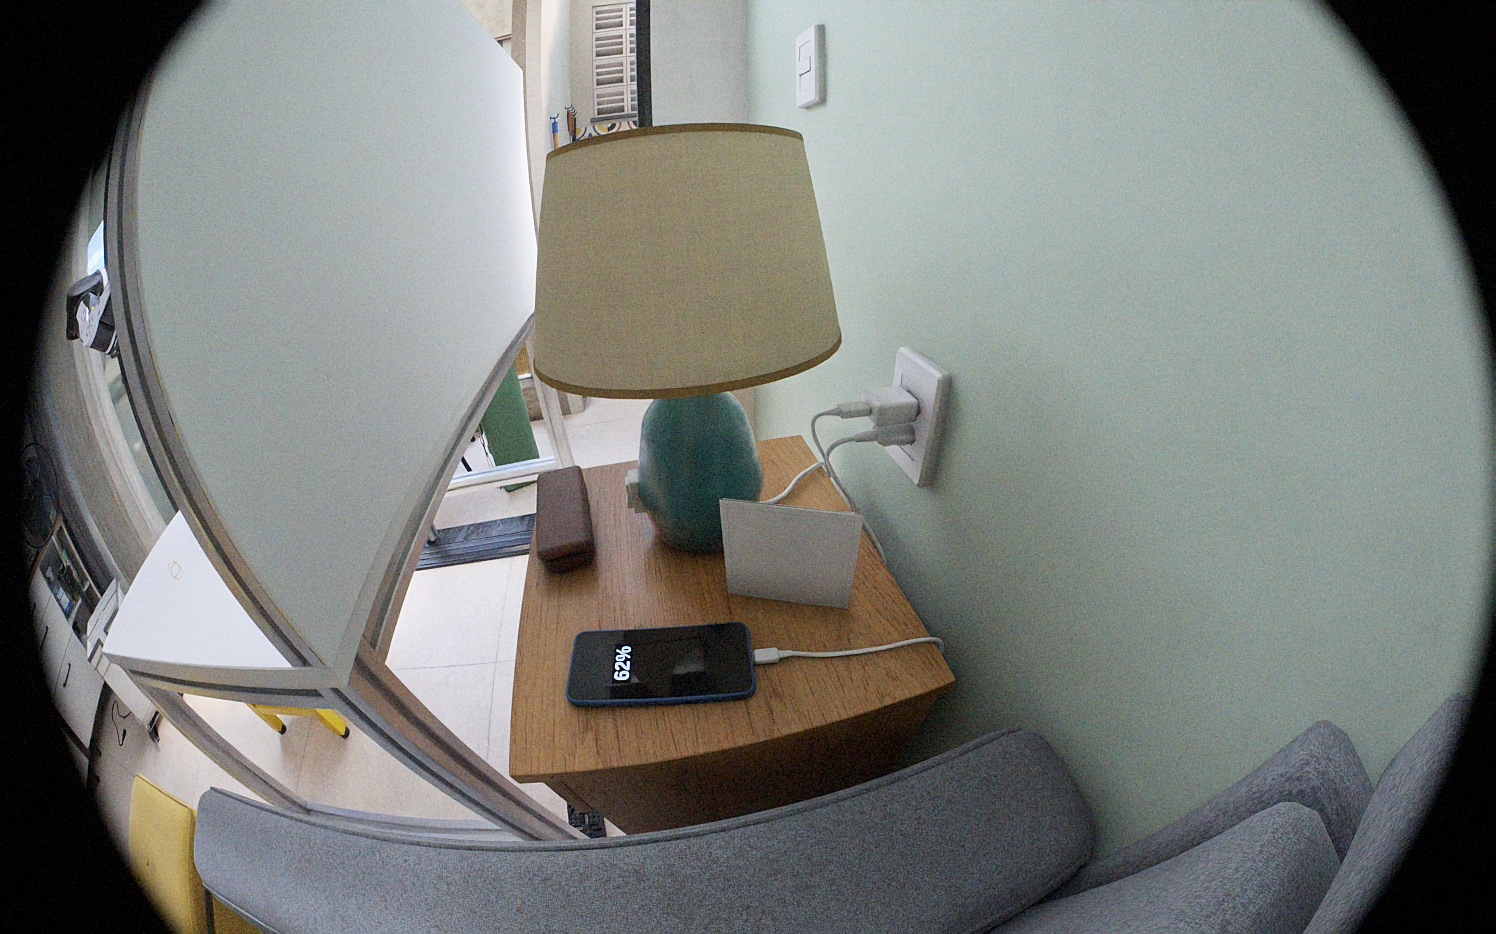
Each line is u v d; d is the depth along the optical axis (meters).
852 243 0.506
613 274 0.257
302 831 0.158
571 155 0.233
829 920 0.184
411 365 0.366
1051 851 0.197
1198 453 0.167
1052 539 0.291
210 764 0.430
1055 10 0.136
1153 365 0.187
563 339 0.288
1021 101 0.207
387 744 0.262
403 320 0.347
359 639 0.234
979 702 0.397
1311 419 0.097
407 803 0.627
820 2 0.378
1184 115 0.107
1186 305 0.156
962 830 0.223
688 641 0.380
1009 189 0.253
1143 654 0.210
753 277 0.273
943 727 0.470
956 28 0.221
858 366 0.564
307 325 0.198
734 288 0.270
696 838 0.237
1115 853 0.180
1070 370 0.250
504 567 1.229
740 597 0.433
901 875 0.204
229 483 0.126
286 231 0.155
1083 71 0.149
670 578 0.452
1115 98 0.141
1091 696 0.253
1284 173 0.069
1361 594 0.068
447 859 0.191
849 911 0.188
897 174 0.377
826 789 0.478
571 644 0.383
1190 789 0.153
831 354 0.344
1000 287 0.295
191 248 0.072
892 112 0.348
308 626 0.177
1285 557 0.116
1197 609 0.171
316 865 0.139
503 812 0.377
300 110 0.121
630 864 0.213
